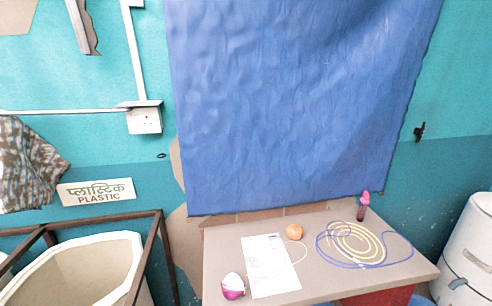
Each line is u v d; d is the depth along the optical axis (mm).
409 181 1050
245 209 857
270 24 643
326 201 988
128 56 612
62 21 556
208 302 621
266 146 766
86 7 555
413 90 812
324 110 777
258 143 748
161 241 886
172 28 573
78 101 631
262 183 807
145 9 579
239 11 616
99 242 741
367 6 666
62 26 560
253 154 757
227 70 653
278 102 738
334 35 692
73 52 584
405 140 943
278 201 868
